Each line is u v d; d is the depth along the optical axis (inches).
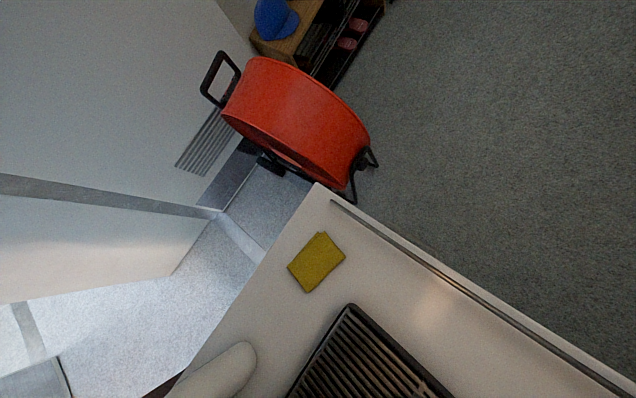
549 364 10.41
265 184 61.32
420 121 49.31
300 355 13.99
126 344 66.43
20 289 43.65
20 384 67.02
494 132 43.96
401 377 10.84
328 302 14.00
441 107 48.37
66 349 73.64
